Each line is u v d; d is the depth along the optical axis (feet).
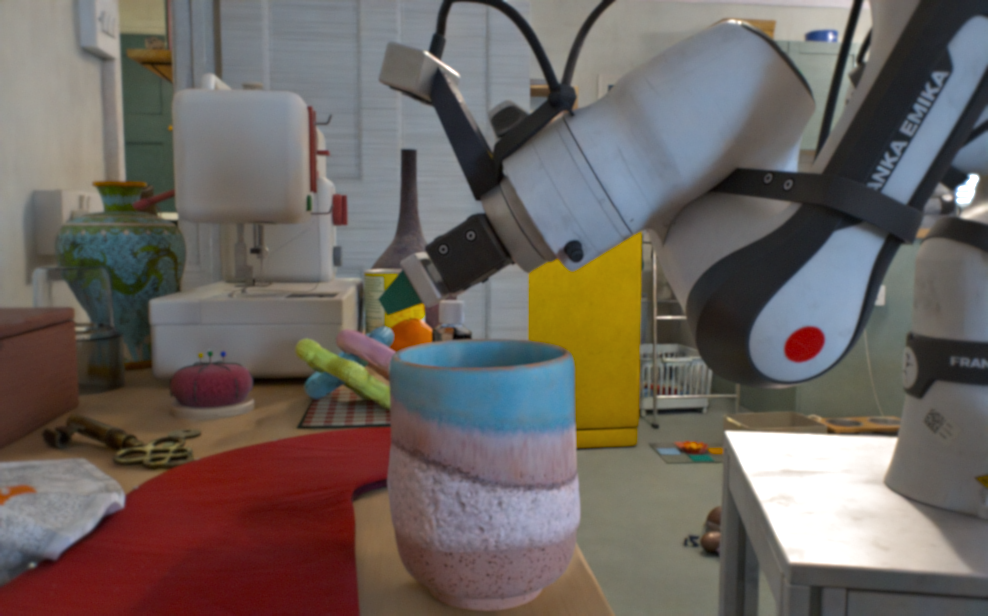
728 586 3.067
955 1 1.286
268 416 2.207
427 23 7.048
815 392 11.990
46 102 3.589
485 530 1.010
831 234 1.406
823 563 1.883
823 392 12.003
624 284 10.999
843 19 17.556
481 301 7.343
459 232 1.647
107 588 1.081
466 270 1.654
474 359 1.228
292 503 1.440
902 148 1.360
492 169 1.713
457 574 1.030
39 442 1.928
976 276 2.209
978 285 2.208
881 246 1.441
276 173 2.563
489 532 1.011
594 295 10.942
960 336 2.245
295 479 1.583
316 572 1.142
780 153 1.661
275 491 1.508
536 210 1.599
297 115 2.565
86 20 3.960
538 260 1.709
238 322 2.584
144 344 2.978
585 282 10.907
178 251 2.975
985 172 2.279
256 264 3.357
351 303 2.967
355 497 1.520
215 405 2.197
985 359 2.201
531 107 17.029
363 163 7.070
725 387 14.653
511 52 7.109
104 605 1.027
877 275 1.458
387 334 2.360
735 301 1.463
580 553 1.279
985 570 1.847
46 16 3.595
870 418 11.535
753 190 1.546
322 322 2.613
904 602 1.862
